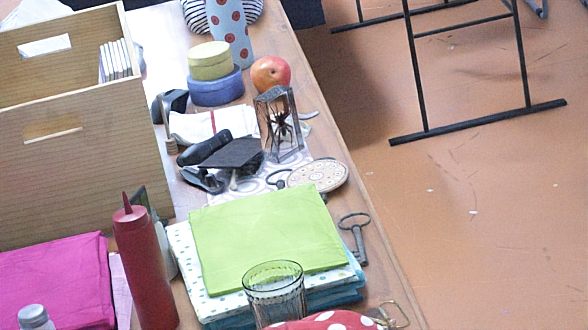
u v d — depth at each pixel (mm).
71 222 2366
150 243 2021
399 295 2049
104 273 2167
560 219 3741
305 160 2491
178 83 2917
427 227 3838
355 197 2338
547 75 4553
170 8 3339
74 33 2652
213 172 2516
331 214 2302
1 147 2298
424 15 5213
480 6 5190
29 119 2288
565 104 4333
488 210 3856
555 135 4173
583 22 4883
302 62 2892
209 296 2037
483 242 3713
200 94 2773
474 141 4237
